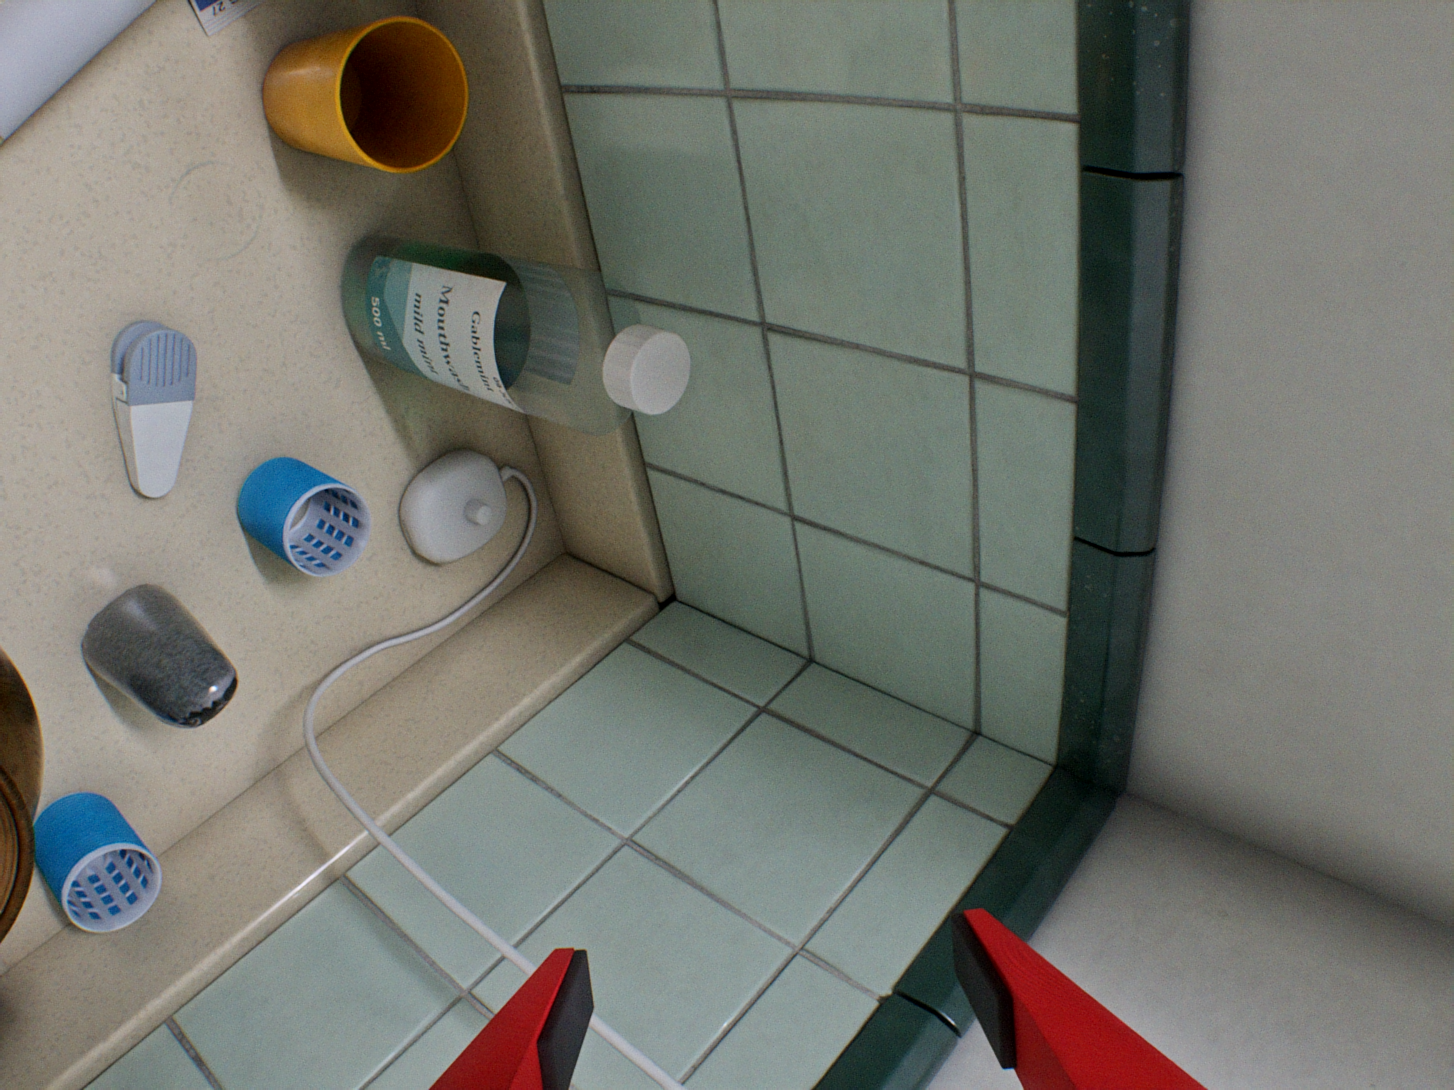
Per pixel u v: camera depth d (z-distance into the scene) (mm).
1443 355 305
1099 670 457
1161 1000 413
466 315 460
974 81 355
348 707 606
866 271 434
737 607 634
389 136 485
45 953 475
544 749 578
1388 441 332
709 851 506
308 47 441
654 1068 321
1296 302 330
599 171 508
